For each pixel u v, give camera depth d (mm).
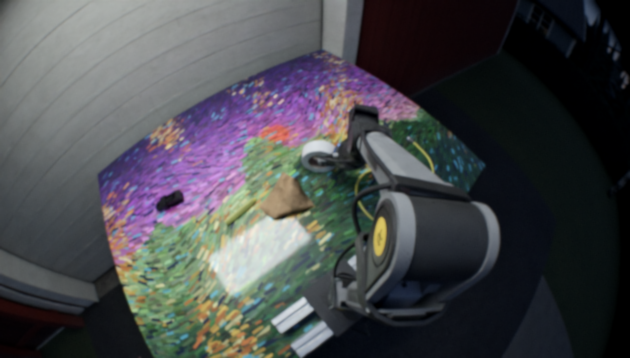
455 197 134
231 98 907
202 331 510
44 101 455
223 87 1050
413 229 113
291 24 951
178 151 788
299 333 503
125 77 679
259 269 582
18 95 328
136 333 1236
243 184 702
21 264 670
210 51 847
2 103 271
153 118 923
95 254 1227
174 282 572
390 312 156
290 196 611
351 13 870
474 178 669
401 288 174
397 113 821
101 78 602
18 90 316
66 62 434
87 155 784
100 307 1310
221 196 688
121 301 1344
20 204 576
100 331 1215
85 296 1202
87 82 566
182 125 854
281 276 571
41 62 341
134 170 767
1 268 470
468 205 124
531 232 1355
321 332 473
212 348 489
